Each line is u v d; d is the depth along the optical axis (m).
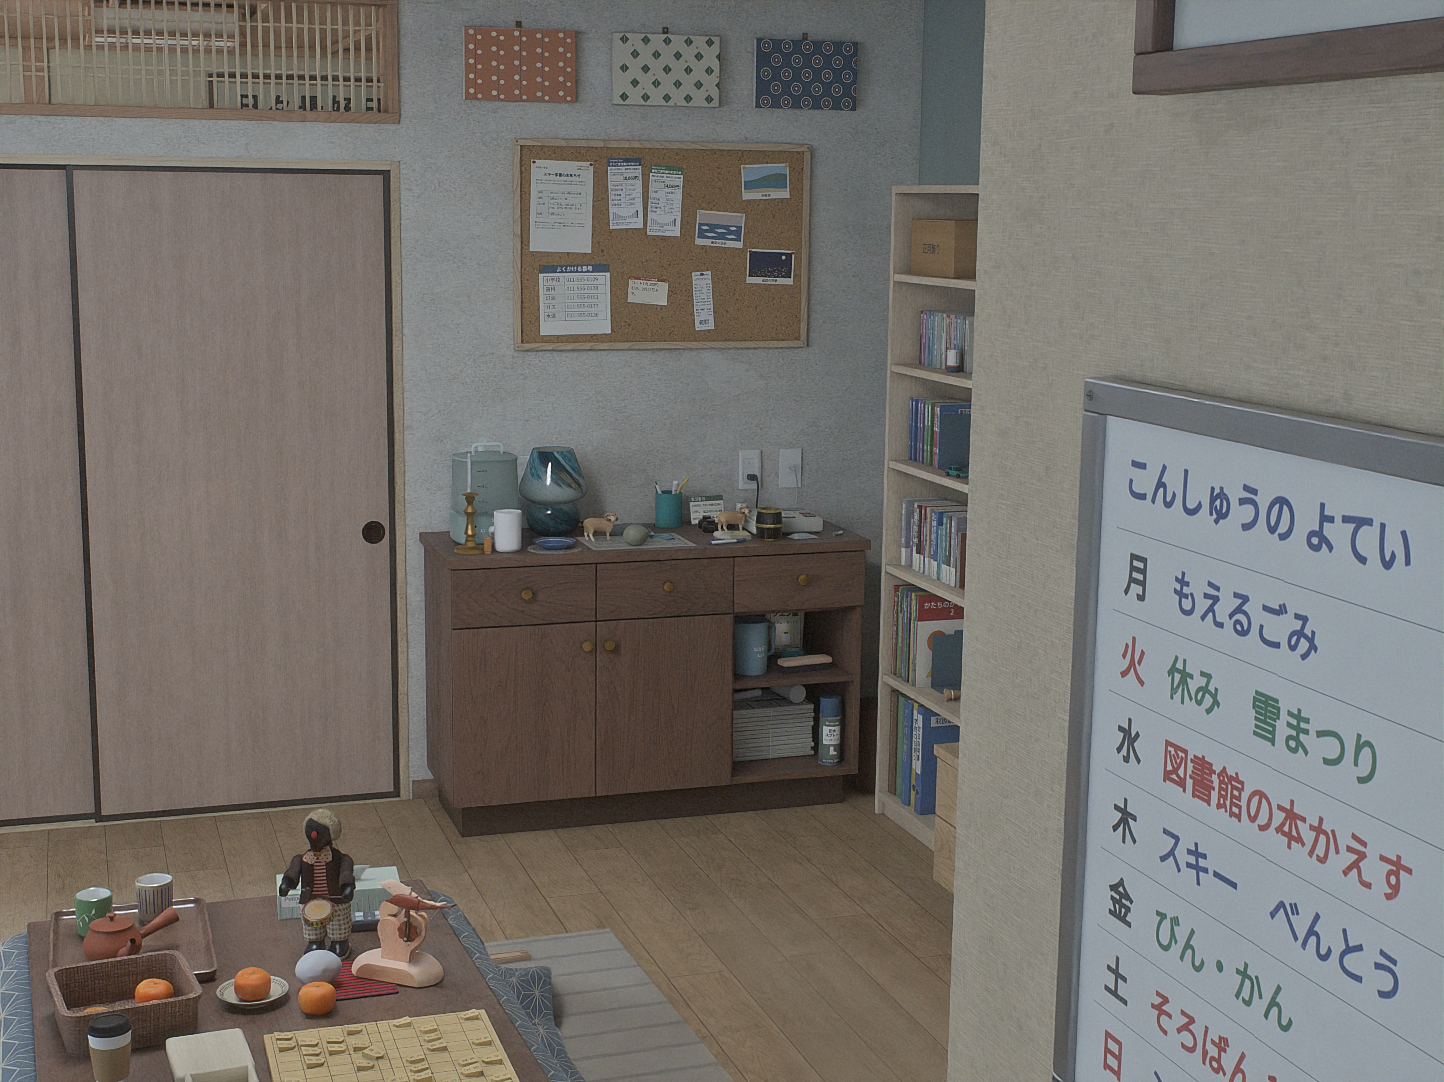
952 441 5.309
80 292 5.250
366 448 5.565
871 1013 4.288
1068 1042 1.241
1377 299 0.944
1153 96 1.128
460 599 5.249
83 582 5.413
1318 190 0.984
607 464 5.782
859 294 5.943
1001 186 1.315
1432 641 0.898
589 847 5.357
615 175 5.627
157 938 3.566
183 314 5.344
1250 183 1.040
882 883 5.105
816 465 5.994
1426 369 0.912
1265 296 1.032
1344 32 0.921
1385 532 0.926
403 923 3.390
